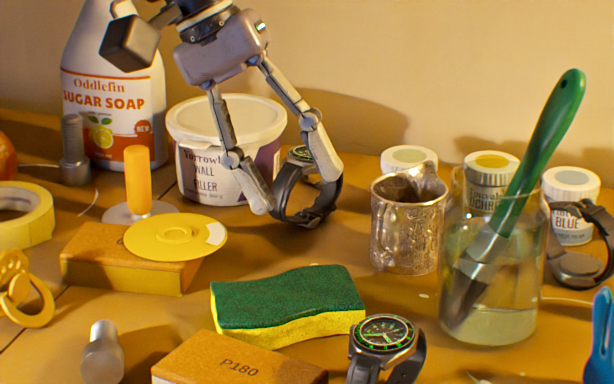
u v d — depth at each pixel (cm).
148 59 64.9
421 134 117.9
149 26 65.2
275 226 103.9
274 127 105.7
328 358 84.9
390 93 117.2
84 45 110.3
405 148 105.4
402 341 74.7
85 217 105.5
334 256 98.9
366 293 93.3
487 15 110.5
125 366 83.8
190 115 108.8
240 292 88.3
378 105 118.1
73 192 110.3
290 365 79.2
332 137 121.3
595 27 107.5
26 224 99.3
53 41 127.7
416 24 113.3
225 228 97.3
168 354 80.5
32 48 129.0
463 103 115.0
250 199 74.5
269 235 102.3
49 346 86.1
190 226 97.5
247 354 80.4
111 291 93.6
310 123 72.2
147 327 88.7
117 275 93.1
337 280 89.9
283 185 99.8
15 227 98.7
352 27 115.6
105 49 64.7
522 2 108.9
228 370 78.7
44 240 101.2
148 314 90.4
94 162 114.6
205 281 95.1
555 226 99.6
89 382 80.5
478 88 113.9
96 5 108.5
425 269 95.8
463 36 112.2
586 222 99.3
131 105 110.9
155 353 85.4
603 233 90.3
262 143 105.7
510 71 112.1
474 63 113.0
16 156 112.4
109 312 90.6
